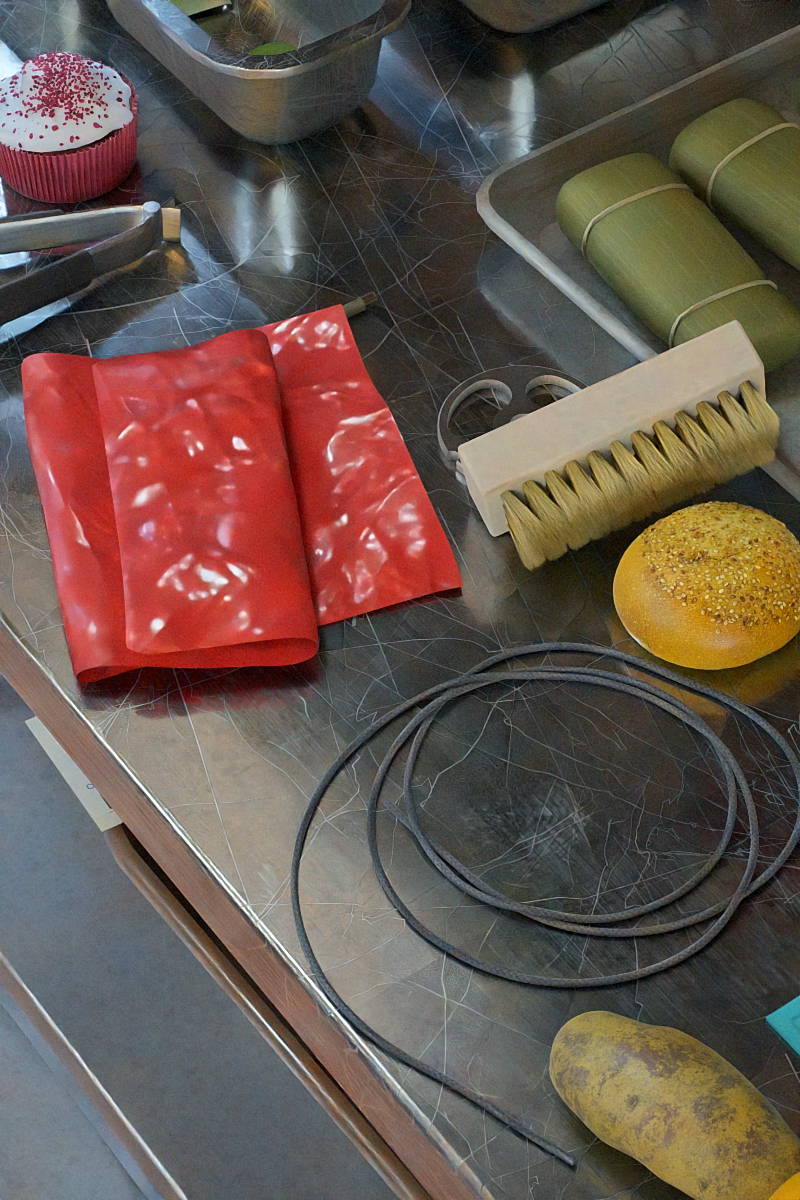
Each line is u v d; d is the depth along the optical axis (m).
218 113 1.291
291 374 1.198
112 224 1.252
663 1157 0.922
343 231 1.264
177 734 1.073
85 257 1.225
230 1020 1.418
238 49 1.351
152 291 1.239
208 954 1.416
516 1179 0.945
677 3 1.372
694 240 1.205
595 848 1.035
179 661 1.087
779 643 1.083
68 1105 1.807
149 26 1.307
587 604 1.114
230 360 1.174
